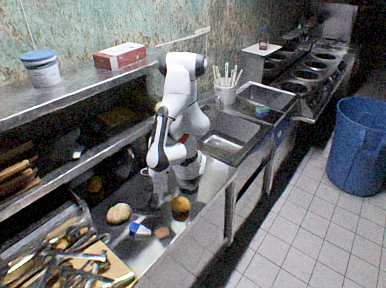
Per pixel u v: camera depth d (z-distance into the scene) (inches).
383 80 189.20
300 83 105.10
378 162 83.04
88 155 43.45
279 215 85.38
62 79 41.40
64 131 49.59
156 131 38.46
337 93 148.85
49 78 38.35
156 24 62.65
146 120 53.52
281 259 72.18
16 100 34.85
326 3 155.83
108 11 51.29
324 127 132.59
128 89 61.15
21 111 32.23
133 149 59.94
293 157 111.67
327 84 111.88
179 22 69.07
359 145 82.94
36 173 39.41
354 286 65.59
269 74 104.00
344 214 85.61
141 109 57.55
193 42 76.36
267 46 101.78
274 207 88.19
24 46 40.81
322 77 110.67
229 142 83.25
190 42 75.22
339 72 127.57
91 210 47.52
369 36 312.43
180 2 67.25
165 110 38.46
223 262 71.36
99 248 40.26
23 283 35.89
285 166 106.48
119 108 56.90
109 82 41.66
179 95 39.55
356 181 89.59
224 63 94.55
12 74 40.49
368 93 169.10
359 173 87.66
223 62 93.77
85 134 46.66
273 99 97.35
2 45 38.30
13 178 34.28
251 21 102.78
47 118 47.13
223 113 81.08
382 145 77.57
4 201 34.03
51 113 47.50
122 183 53.66
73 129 50.24
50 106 34.83
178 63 42.31
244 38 101.90
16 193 35.07
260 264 70.91
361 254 73.26
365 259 71.93
